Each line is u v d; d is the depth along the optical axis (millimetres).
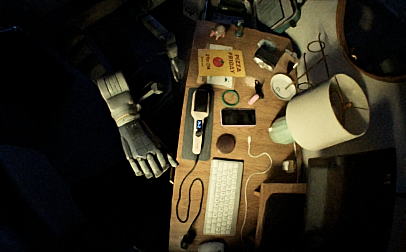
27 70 832
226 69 746
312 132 401
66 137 1307
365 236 222
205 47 770
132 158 349
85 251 1102
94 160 1299
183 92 1507
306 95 416
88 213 495
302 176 704
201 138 648
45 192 687
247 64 772
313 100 379
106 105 1411
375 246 189
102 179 611
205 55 752
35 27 1528
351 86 374
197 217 607
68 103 1375
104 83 352
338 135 341
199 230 596
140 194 747
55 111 1343
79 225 720
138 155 346
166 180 865
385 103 330
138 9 763
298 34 807
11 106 1281
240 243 597
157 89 417
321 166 422
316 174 436
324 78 614
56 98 1189
